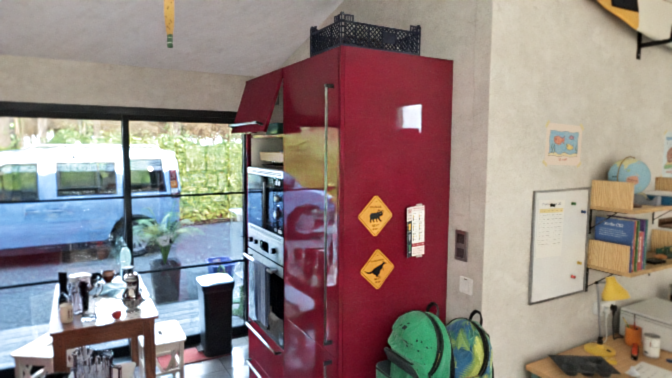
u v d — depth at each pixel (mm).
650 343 2394
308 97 2187
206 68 3967
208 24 3226
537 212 2266
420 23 2438
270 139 3055
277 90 2437
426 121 2166
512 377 2291
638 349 2445
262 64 4019
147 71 3808
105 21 3034
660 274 2955
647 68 2681
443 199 2260
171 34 1781
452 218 2284
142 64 3744
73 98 3560
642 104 2685
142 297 2978
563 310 2460
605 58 2465
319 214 2133
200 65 3892
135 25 3127
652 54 2695
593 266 2498
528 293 2294
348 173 1973
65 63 3515
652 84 2722
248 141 2999
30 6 2771
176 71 3922
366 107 1992
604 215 2582
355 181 1994
